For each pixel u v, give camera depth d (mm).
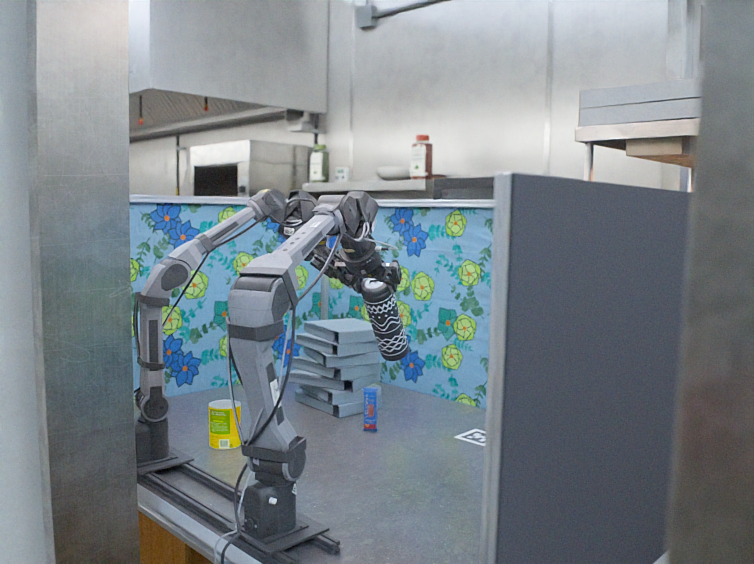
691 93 1605
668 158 1981
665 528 1112
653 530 1073
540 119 2848
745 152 313
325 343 2019
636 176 2569
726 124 318
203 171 4084
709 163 325
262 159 3679
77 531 1081
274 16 3486
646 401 999
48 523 1065
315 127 3784
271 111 3947
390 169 3105
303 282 2371
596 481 902
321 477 1442
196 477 1406
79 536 1084
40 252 1005
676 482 347
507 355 719
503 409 727
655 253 974
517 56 2906
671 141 1698
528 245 728
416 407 1986
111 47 1052
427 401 2052
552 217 758
